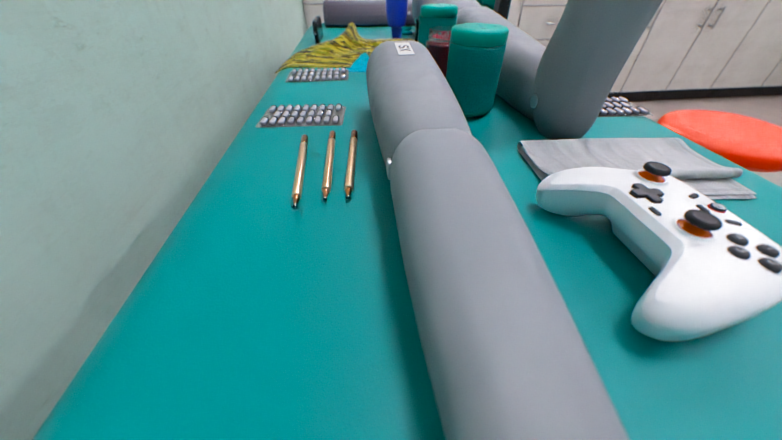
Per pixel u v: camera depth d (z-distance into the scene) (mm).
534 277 143
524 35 484
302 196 293
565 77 333
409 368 167
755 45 2232
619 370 166
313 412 151
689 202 211
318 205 281
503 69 455
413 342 179
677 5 1997
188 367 169
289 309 196
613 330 185
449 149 208
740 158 802
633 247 226
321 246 240
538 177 317
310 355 173
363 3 1073
